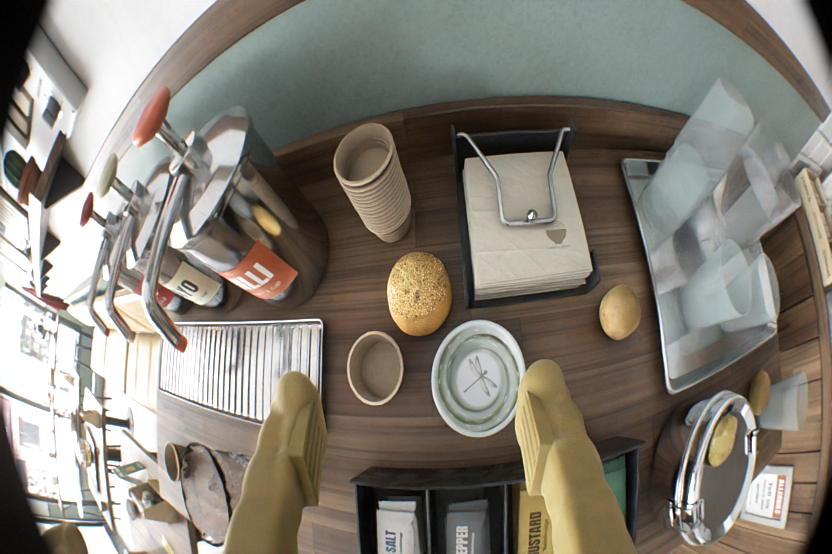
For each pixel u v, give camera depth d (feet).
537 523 0.637
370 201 0.845
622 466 0.652
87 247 1.347
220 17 0.530
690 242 0.891
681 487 0.473
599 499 0.170
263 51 0.712
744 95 0.564
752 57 0.381
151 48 0.478
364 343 0.944
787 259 0.845
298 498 0.227
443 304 0.936
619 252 0.956
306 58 0.784
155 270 0.442
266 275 0.846
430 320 0.928
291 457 0.235
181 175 0.528
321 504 0.863
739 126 0.733
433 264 0.963
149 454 1.663
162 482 0.943
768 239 1.116
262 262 0.796
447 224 1.108
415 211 1.147
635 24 0.598
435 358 0.895
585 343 0.891
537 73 0.878
